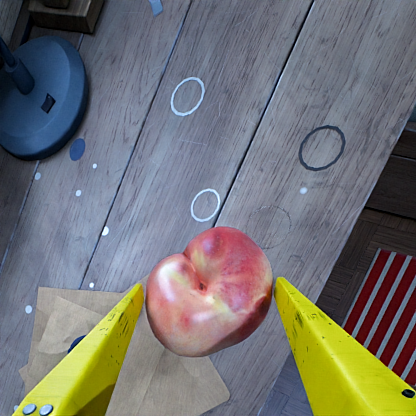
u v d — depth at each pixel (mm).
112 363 112
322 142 262
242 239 139
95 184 332
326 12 260
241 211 283
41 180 354
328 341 88
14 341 368
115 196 327
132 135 318
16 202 366
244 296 137
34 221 358
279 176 273
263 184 277
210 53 292
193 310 142
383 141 248
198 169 296
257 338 279
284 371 1075
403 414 61
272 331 275
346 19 256
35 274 357
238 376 284
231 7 285
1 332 374
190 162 298
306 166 265
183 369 297
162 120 307
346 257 1013
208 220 293
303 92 266
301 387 1058
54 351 343
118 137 323
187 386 295
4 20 352
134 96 317
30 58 329
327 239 261
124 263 321
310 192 265
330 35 259
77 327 334
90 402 91
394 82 245
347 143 256
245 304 138
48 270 352
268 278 142
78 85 320
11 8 353
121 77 322
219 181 289
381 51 248
